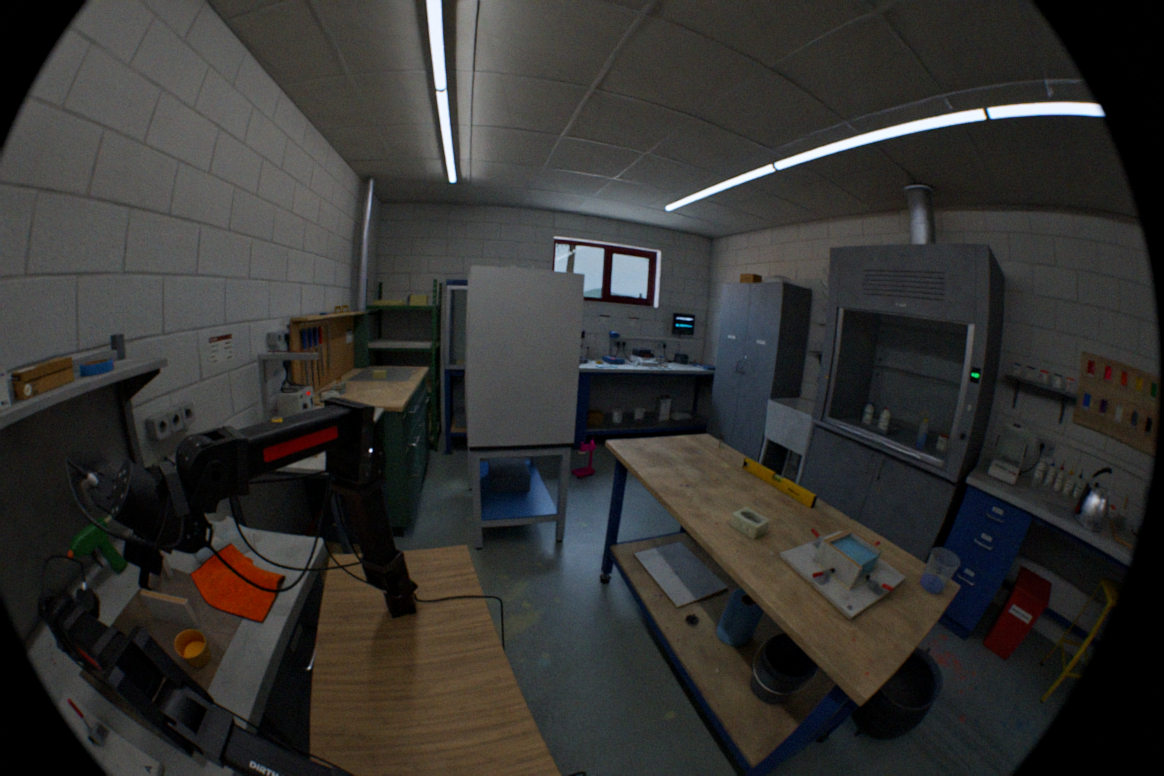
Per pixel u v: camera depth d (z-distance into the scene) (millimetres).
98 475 139
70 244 228
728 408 3548
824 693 710
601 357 4381
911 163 1174
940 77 484
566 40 1048
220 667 282
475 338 1799
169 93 401
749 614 1010
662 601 1346
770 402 2782
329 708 327
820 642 494
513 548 2109
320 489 1866
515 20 921
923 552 1191
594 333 4304
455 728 359
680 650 1065
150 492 169
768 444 3065
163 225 608
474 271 1732
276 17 579
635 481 3136
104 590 220
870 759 442
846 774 437
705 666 972
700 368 4099
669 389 4704
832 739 633
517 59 1188
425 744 318
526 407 1945
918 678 603
